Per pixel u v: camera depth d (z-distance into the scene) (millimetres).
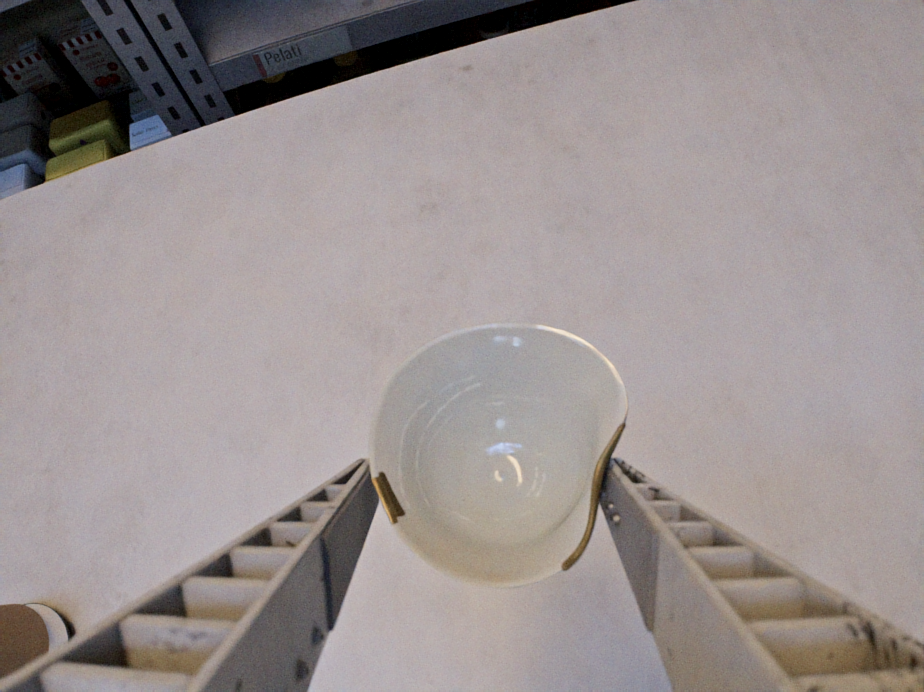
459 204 572
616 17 654
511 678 409
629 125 590
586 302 518
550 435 162
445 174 588
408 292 540
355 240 568
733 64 610
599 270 529
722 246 526
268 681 79
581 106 606
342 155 611
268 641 80
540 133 597
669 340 497
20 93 1018
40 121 910
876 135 558
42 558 475
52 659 64
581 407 154
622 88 610
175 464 497
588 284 525
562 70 628
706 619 81
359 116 631
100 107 866
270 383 518
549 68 631
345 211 582
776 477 444
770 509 436
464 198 574
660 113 593
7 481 506
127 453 506
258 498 479
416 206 576
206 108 744
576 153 582
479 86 630
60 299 578
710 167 561
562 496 154
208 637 74
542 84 623
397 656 422
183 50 668
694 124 583
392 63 970
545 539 141
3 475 509
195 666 74
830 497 434
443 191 580
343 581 119
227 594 86
